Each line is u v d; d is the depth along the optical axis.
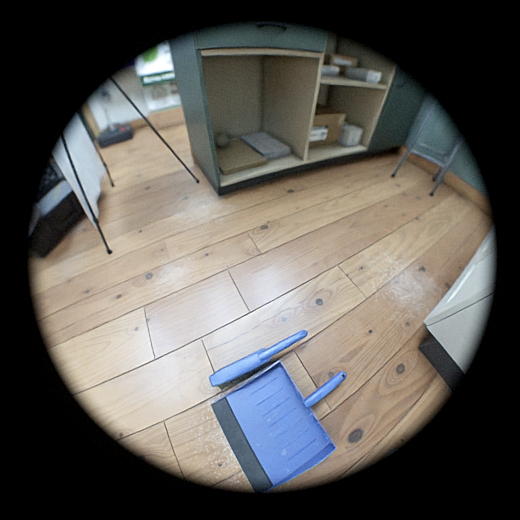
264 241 0.760
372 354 0.499
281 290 0.628
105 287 0.619
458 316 0.361
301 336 0.467
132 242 0.753
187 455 0.351
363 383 0.453
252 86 0.956
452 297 0.447
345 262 0.701
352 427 0.390
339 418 0.405
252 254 0.720
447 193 1.061
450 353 0.401
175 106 1.736
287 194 0.961
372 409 0.412
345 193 0.982
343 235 0.787
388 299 0.606
